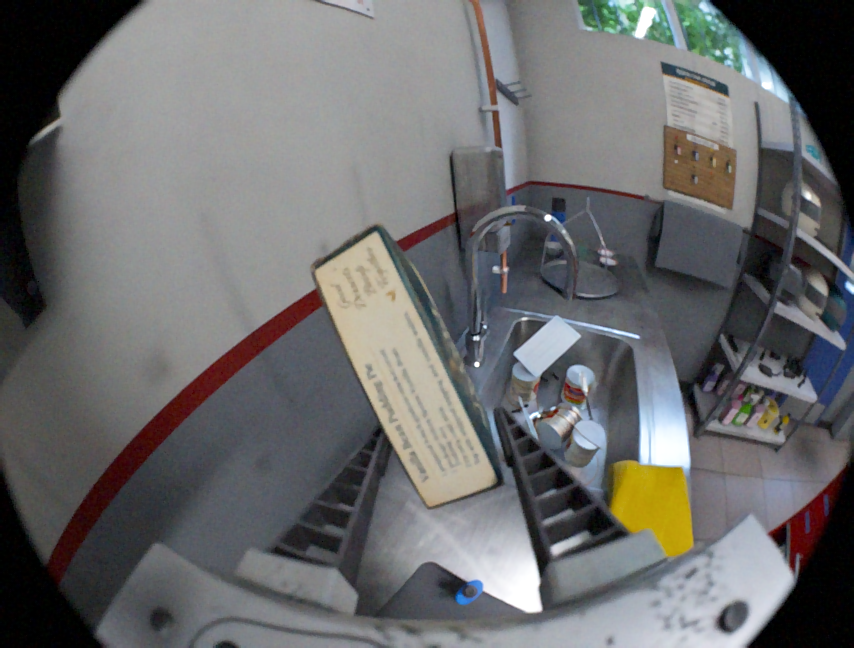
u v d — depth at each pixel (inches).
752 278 26.93
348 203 12.12
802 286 14.00
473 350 23.80
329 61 7.69
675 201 33.86
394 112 12.61
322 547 2.50
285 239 9.74
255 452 10.15
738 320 34.92
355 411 16.21
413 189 16.37
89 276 3.35
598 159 38.79
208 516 7.77
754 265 26.68
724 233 27.55
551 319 29.18
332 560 12.38
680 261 37.17
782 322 24.65
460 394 3.59
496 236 21.71
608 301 31.00
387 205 14.65
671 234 35.67
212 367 8.03
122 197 3.65
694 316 43.05
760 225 21.49
